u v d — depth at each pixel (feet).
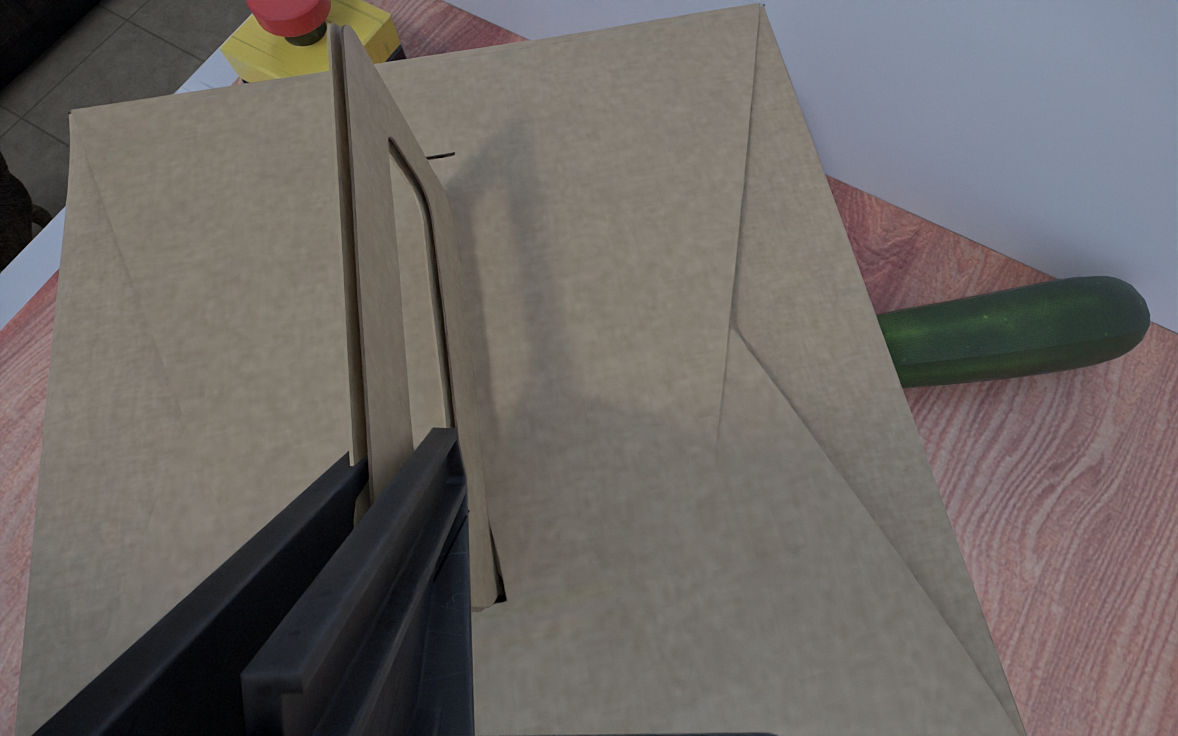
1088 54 0.823
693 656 0.498
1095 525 1.029
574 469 0.546
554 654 0.498
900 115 1.044
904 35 0.926
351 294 0.368
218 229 0.639
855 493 0.569
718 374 0.574
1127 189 0.952
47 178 4.098
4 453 1.071
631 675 0.493
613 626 0.505
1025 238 1.127
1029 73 0.881
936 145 1.057
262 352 0.587
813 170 0.680
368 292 0.371
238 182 0.662
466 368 0.562
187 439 0.564
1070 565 1.009
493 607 0.509
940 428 1.081
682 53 0.722
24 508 1.042
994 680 0.524
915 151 1.089
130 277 0.642
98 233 0.660
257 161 0.673
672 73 0.710
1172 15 0.742
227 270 0.620
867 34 0.954
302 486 0.542
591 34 0.741
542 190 0.652
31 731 0.515
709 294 0.602
